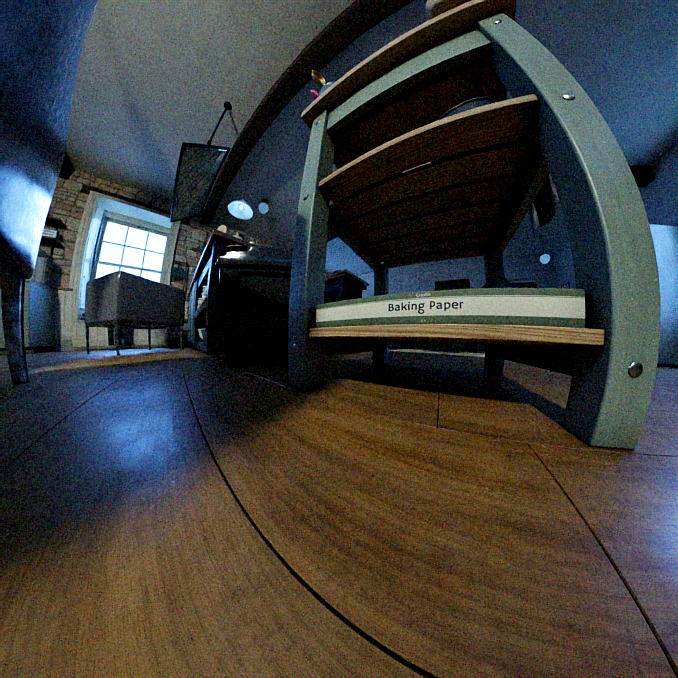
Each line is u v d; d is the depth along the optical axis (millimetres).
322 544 53
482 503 66
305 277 283
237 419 169
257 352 573
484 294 151
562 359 145
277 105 716
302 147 1316
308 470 105
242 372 443
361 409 226
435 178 223
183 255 2050
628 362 56
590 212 63
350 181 255
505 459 97
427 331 181
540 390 259
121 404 135
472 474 91
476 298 156
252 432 147
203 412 171
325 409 223
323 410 219
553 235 1946
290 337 316
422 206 308
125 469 58
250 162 1400
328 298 2477
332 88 180
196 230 2123
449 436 146
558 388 257
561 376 377
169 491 59
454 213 309
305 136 1173
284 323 594
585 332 85
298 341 301
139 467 65
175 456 88
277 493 81
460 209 291
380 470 107
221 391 260
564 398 196
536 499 56
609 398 67
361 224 401
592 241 71
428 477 96
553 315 110
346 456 124
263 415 189
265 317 566
